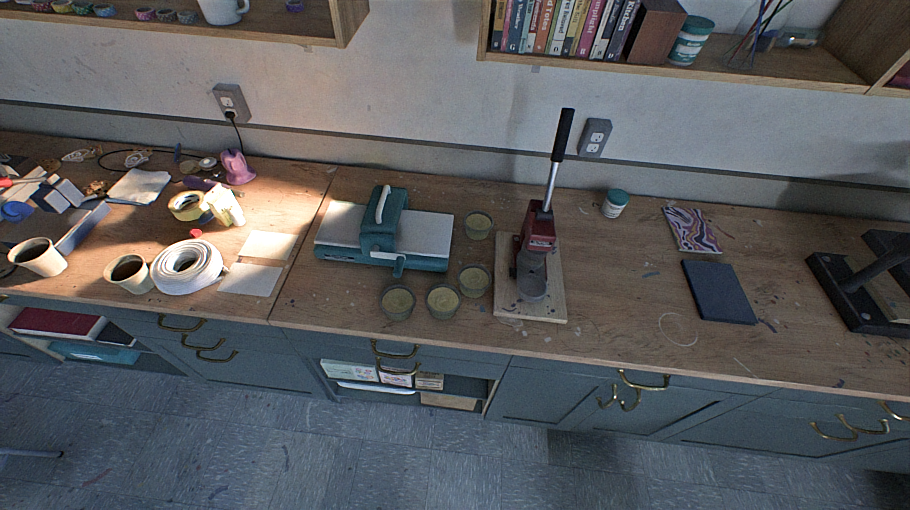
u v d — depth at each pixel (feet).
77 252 3.562
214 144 4.574
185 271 3.278
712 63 2.661
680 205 4.312
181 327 3.719
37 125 4.652
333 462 5.040
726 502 4.919
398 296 3.242
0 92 4.320
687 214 4.168
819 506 4.930
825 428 3.993
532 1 2.387
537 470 5.072
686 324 3.316
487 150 4.198
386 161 4.482
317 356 3.929
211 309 3.232
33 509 4.594
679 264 3.751
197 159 4.506
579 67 2.648
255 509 4.680
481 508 4.776
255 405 5.464
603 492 4.938
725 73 2.572
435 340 3.132
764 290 3.586
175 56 3.735
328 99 3.921
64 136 4.746
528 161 4.253
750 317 3.327
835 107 3.409
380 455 5.114
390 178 4.419
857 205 4.221
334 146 4.393
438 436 5.294
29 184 3.952
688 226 4.049
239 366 4.568
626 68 2.618
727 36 2.994
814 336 3.289
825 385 3.008
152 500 4.699
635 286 3.558
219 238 3.738
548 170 4.320
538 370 3.564
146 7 2.796
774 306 3.474
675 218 4.120
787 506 4.916
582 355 3.092
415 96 3.785
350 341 3.521
